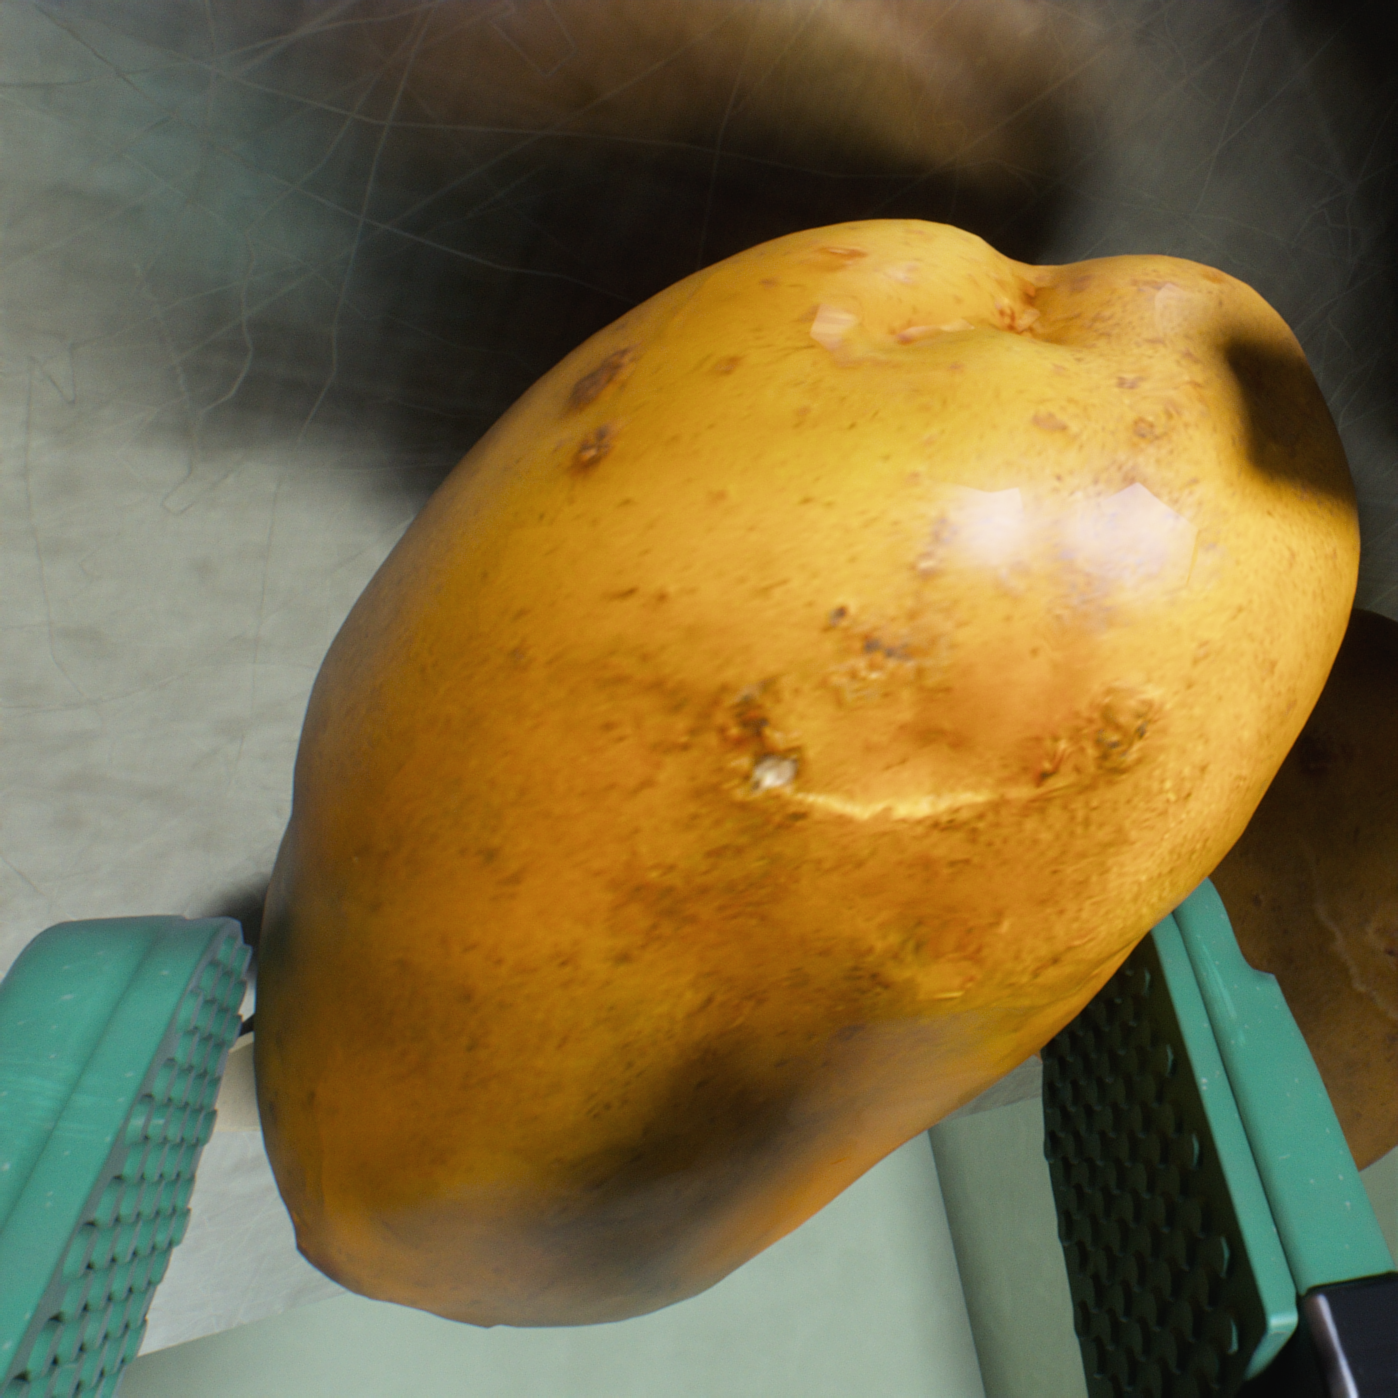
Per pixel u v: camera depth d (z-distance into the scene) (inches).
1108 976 4.81
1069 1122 5.67
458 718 3.60
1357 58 5.98
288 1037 4.16
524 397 4.31
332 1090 4.00
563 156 4.77
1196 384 4.09
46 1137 3.56
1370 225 6.79
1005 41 5.16
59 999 3.85
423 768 3.63
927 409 3.67
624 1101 3.88
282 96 4.31
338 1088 3.98
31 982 3.89
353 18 4.24
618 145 4.82
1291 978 7.36
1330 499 4.46
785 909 3.75
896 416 3.65
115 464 4.94
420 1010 3.76
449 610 3.71
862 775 3.62
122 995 3.92
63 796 5.87
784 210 5.27
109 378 4.72
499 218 4.84
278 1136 4.29
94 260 4.44
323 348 4.93
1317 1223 4.35
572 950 3.65
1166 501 3.83
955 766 3.71
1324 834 7.24
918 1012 4.11
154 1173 4.02
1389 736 7.34
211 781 6.14
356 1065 3.91
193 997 4.01
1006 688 3.64
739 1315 32.23
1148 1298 4.74
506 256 4.95
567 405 3.97
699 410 3.70
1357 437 8.08
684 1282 4.60
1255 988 5.11
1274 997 5.11
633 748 3.48
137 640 5.48
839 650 3.47
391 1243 4.11
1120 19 5.31
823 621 3.46
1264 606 3.98
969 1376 33.85
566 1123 3.87
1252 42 5.67
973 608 3.56
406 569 4.00
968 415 3.69
